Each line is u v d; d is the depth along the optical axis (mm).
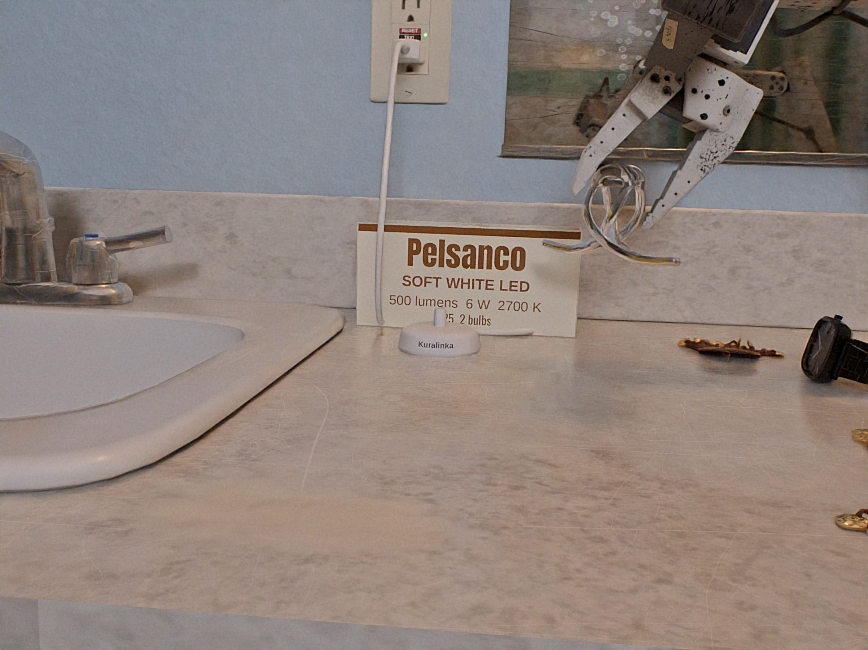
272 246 737
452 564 231
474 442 347
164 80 742
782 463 332
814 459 339
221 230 739
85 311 602
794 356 574
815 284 700
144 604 203
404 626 197
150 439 302
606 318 721
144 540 240
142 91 745
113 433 303
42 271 631
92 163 760
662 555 242
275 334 524
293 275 739
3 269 624
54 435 298
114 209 745
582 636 195
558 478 306
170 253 746
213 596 209
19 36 748
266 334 523
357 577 221
